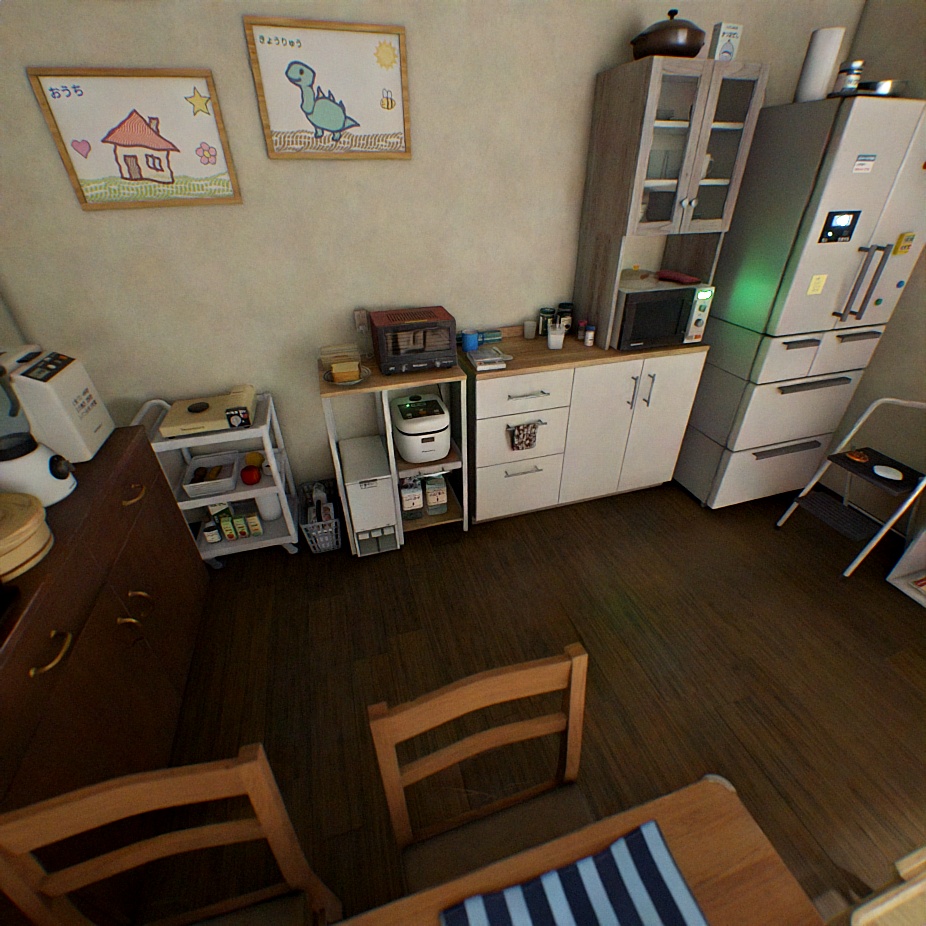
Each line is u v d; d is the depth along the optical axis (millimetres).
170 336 1911
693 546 2272
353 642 1834
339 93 1656
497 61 1746
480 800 1362
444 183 1912
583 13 1744
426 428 2004
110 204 1622
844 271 1851
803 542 2283
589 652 1780
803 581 2067
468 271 2130
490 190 1977
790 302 1853
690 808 750
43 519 1058
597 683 1672
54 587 1035
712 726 1533
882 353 2196
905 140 1618
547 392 2066
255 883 1203
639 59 1619
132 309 1821
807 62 1690
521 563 2192
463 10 1638
